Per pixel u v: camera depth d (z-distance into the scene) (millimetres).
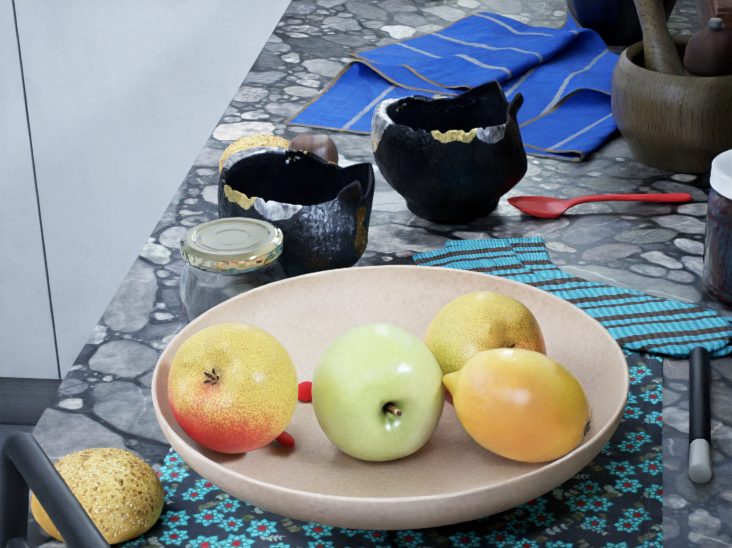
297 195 1213
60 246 2542
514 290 1007
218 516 910
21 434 482
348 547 880
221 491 933
